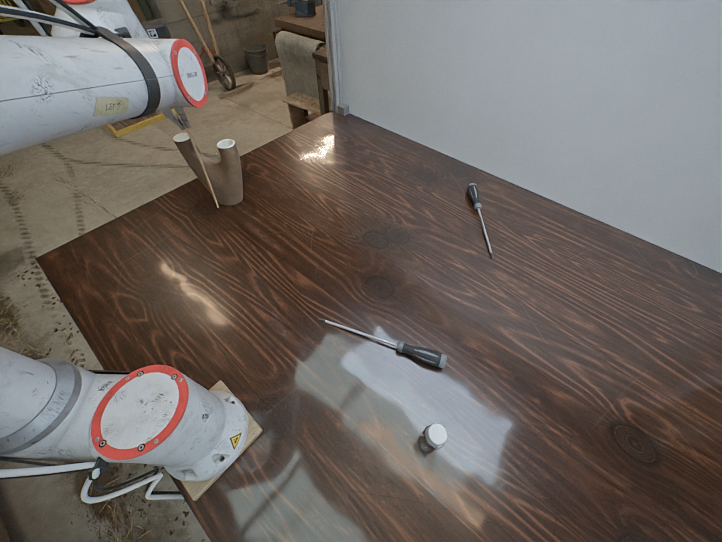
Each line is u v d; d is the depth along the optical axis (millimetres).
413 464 541
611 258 840
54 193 2299
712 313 735
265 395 612
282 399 608
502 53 837
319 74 1788
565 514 499
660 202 805
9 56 217
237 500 508
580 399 611
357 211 954
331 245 865
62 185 2359
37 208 2194
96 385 416
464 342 685
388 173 1079
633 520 495
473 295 763
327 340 686
